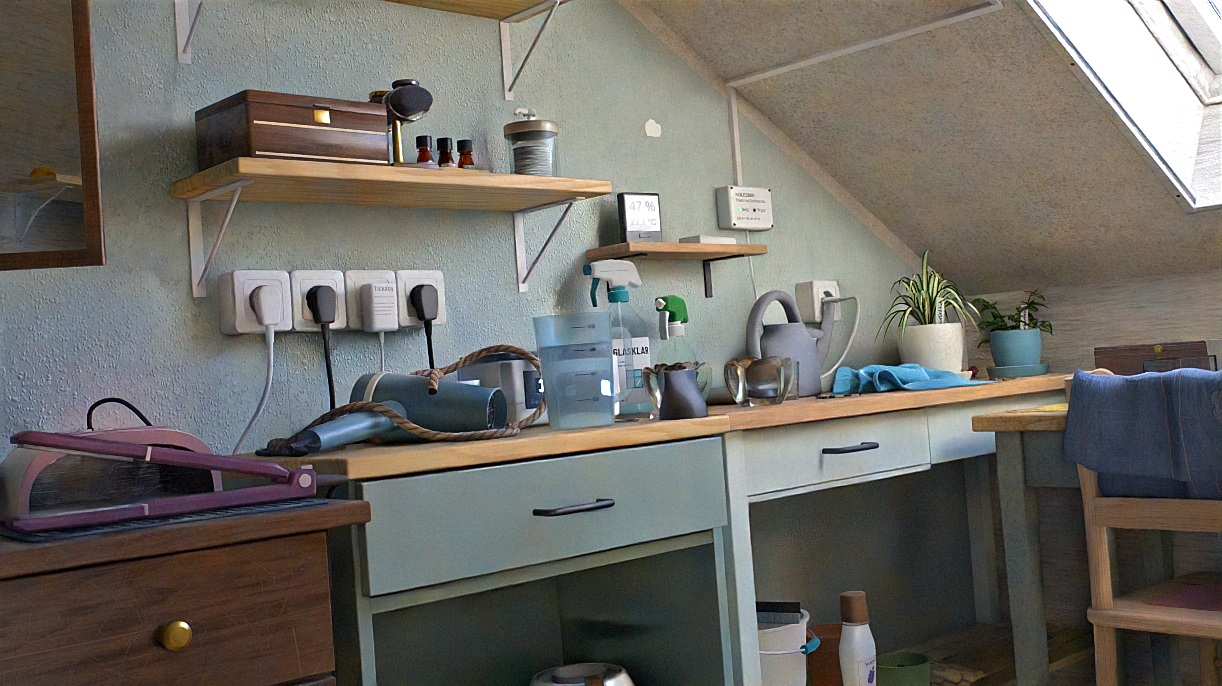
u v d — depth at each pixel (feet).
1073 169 7.607
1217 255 7.961
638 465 5.348
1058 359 8.935
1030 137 7.451
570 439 5.098
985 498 9.185
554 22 6.955
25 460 4.142
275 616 3.979
